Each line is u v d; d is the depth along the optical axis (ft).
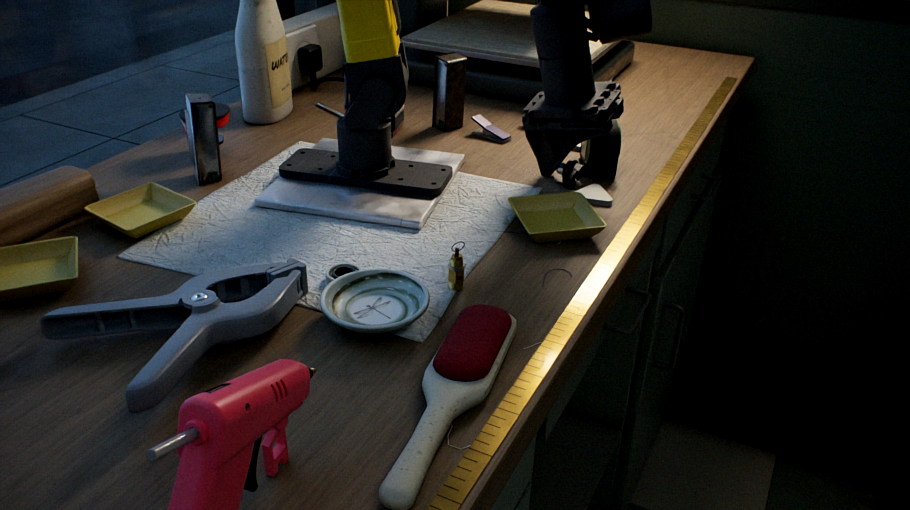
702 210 4.568
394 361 2.141
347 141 2.929
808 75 4.664
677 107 3.914
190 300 2.162
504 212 2.904
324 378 2.075
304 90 4.070
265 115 3.615
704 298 5.663
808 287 5.270
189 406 1.473
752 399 5.871
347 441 1.875
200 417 1.468
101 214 2.798
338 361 2.138
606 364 4.132
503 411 1.966
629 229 2.799
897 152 4.638
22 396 2.000
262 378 1.619
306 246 2.672
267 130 3.585
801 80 4.694
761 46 4.708
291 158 3.144
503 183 3.120
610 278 2.521
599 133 2.851
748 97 4.878
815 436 5.764
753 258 5.352
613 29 2.702
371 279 2.394
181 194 3.008
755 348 5.662
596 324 2.424
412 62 4.113
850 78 4.569
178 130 3.572
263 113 3.608
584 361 2.768
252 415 1.549
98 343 2.194
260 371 1.655
